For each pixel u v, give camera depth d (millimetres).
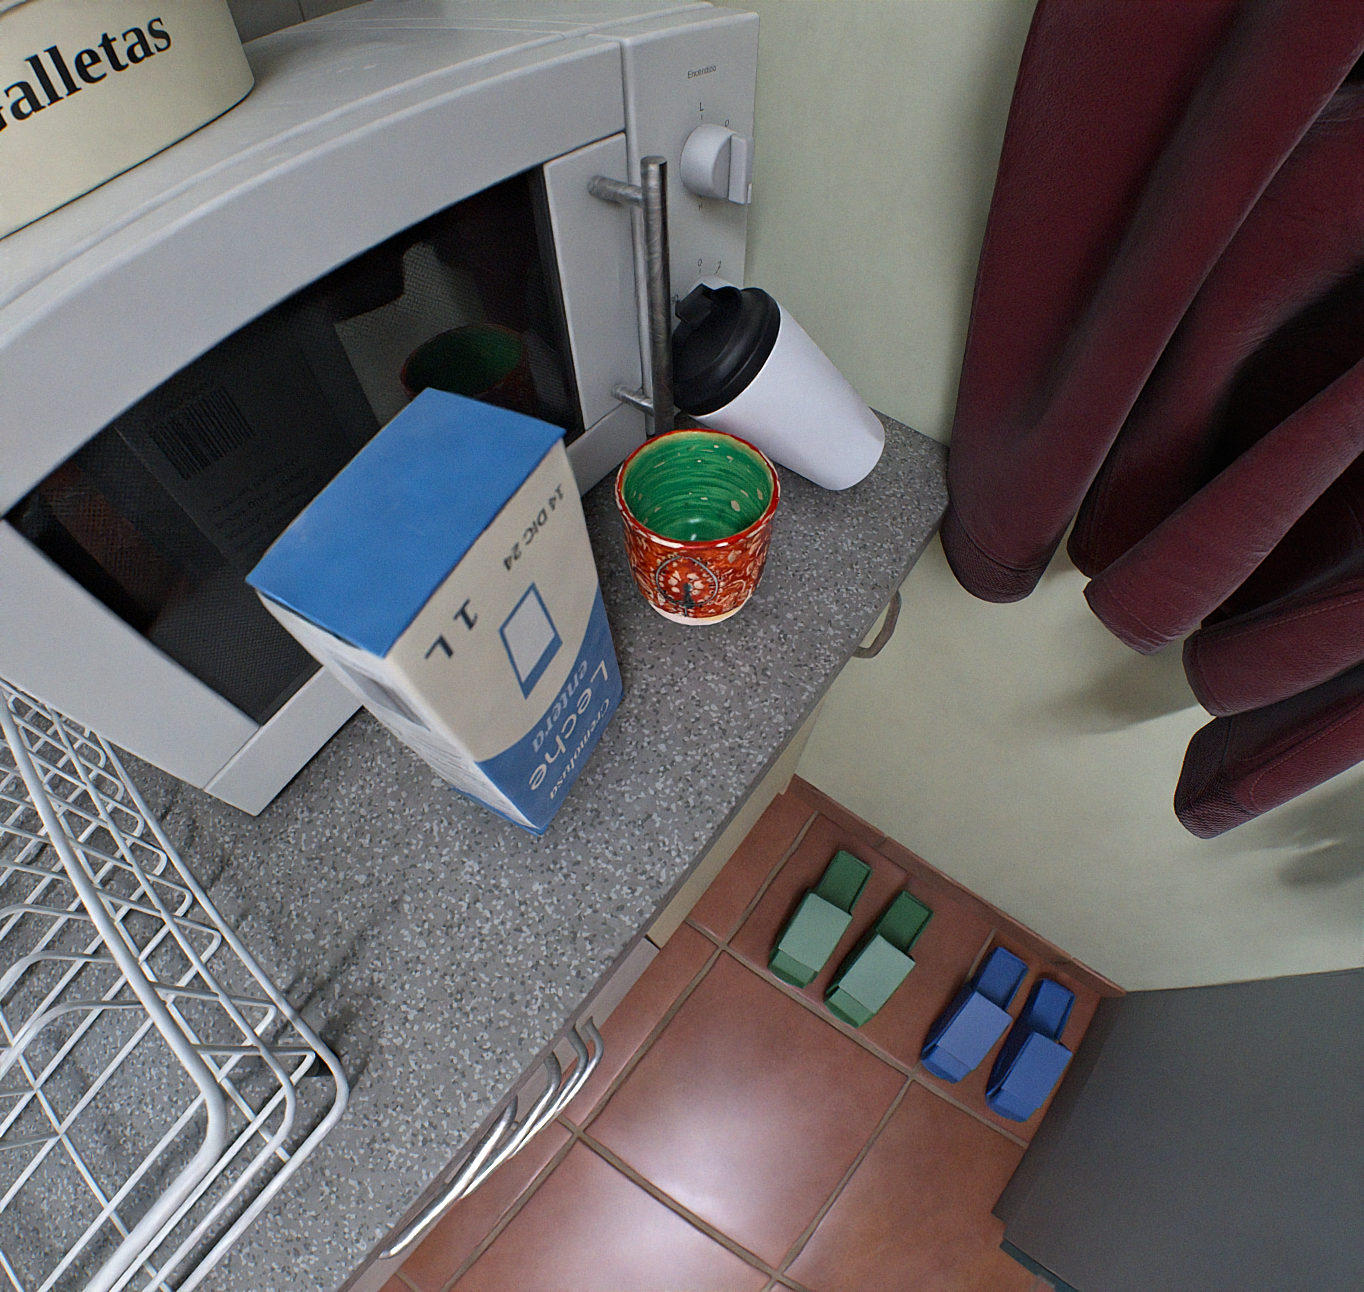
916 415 472
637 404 370
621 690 342
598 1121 954
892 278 398
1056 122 233
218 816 316
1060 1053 933
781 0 289
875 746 913
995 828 863
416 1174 236
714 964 1098
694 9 271
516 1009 279
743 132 324
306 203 171
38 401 133
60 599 166
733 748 349
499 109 204
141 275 141
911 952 1109
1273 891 561
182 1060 155
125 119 158
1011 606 552
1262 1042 609
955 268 365
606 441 403
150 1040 251
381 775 334
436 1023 273
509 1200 876
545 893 307
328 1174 231
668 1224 869
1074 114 229
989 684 650
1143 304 234
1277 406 261
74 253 138
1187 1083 687
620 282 325
